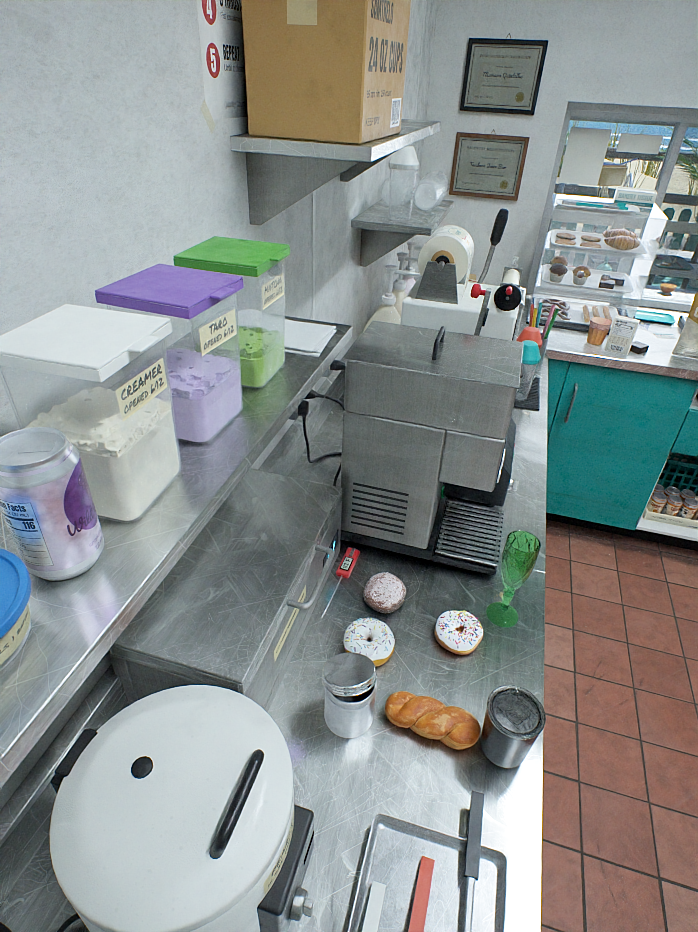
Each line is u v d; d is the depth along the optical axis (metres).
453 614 1.101
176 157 0.810
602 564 2.561
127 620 0.468
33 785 0.749
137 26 0.685
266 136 0.938
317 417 1.664
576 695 2.011
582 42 2.191
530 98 2.327
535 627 1.123
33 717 0.380
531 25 2.206
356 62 0.839
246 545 1.020
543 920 1.467
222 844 0.556
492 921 0.725
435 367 1.019
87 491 0.461
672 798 1.731
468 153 2.499
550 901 1.502
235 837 0.582
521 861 0.786
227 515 1.086
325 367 0.877
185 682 0.838
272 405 0.743
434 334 1.149
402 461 1.123
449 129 2.476
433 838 0.799
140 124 0.724
